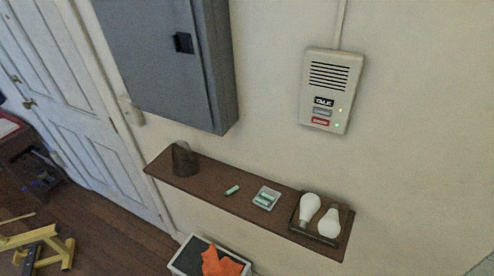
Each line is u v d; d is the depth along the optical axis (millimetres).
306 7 459
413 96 460
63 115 1439
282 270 1242
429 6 372
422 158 524
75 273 1677
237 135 777
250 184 822
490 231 545
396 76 454
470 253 610
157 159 936
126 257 1745
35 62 1190
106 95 1009
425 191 569
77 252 1791
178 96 643
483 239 567
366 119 535
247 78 625
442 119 458
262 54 564
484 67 381
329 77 490
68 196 2185
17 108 1851
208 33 497
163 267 1680
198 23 488
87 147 1571
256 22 525
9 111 2033
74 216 2025
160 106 711
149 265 1695
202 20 479
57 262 1741
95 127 1306
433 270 713
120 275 1654
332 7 438
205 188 821
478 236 569
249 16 524
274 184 816
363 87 496
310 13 462
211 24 497
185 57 548
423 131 489
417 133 498
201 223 1388
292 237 676
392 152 551
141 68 648
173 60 572
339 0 426
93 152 1571
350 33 449
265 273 1382
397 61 438
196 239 1380
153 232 1881
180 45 528
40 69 1210
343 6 422
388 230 705
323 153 651
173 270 1265
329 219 642
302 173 737
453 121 451
